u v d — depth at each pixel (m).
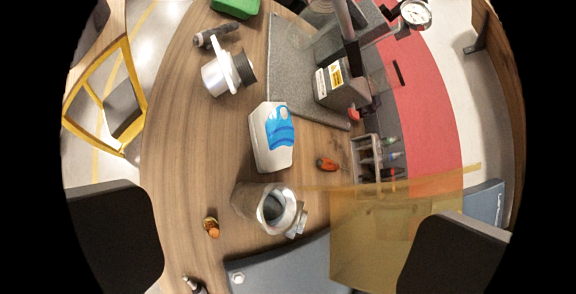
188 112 0.182
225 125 0.220
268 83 0.275
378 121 0.530
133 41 0.515
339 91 0.308
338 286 0.276
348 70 0.288
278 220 0.162
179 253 0.129
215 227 0.145
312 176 0.325
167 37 0.769
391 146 0.504
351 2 0.214
